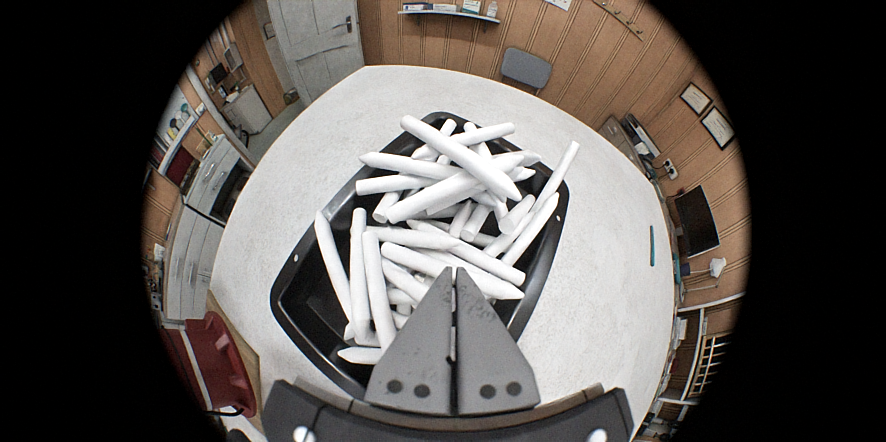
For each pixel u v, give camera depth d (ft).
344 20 1.450
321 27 1.416
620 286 0.626
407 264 0.403
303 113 0.855
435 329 0.181
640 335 0.513
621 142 2.566
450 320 0.199
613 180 0.937
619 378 0.413
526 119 0.990
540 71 2.725
